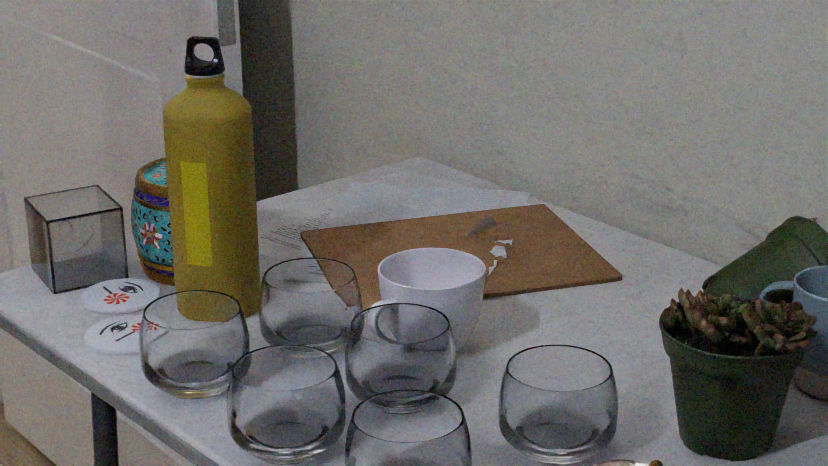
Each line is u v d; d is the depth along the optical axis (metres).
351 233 1.574
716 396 1.111
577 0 1.587
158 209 1.429
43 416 2.626
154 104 2.016
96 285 1.448
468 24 1.730
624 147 1.587
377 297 1.421
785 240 1.302
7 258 2.582
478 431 1.185
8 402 2.753
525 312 1.397
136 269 1.500
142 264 1.485
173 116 1.314
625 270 1.489
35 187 2.413
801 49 1.383
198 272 1.358
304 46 1.993
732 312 1.117
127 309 1.399
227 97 1.323
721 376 1.096
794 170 1.424
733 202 1.491
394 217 1.629
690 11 1.473
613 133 1.595
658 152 1.552
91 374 1.289
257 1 2.052
